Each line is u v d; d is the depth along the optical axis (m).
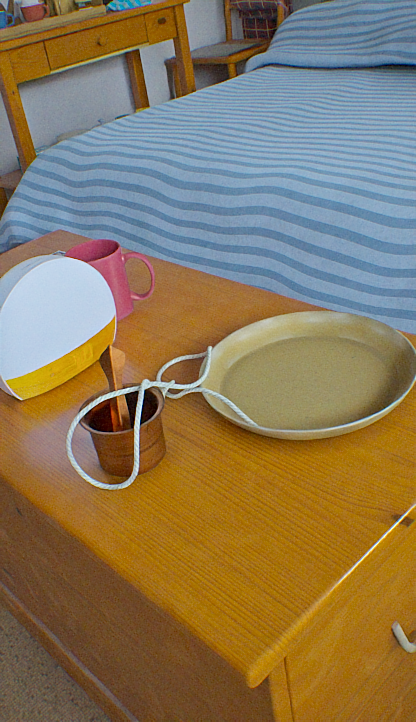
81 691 1.063
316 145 1.213
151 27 2.731
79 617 0.907
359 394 0.759
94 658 0.949
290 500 0.650
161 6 2.692
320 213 1.024
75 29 2.477
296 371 0.817
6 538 1.004
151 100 3.320
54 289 0.845
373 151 1.135
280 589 0.567
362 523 0.612
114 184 1.360
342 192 1.020
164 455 0.727
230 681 0.621
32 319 0.830
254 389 0.800
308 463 0.689
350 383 0.779
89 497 0.698
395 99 1.393
